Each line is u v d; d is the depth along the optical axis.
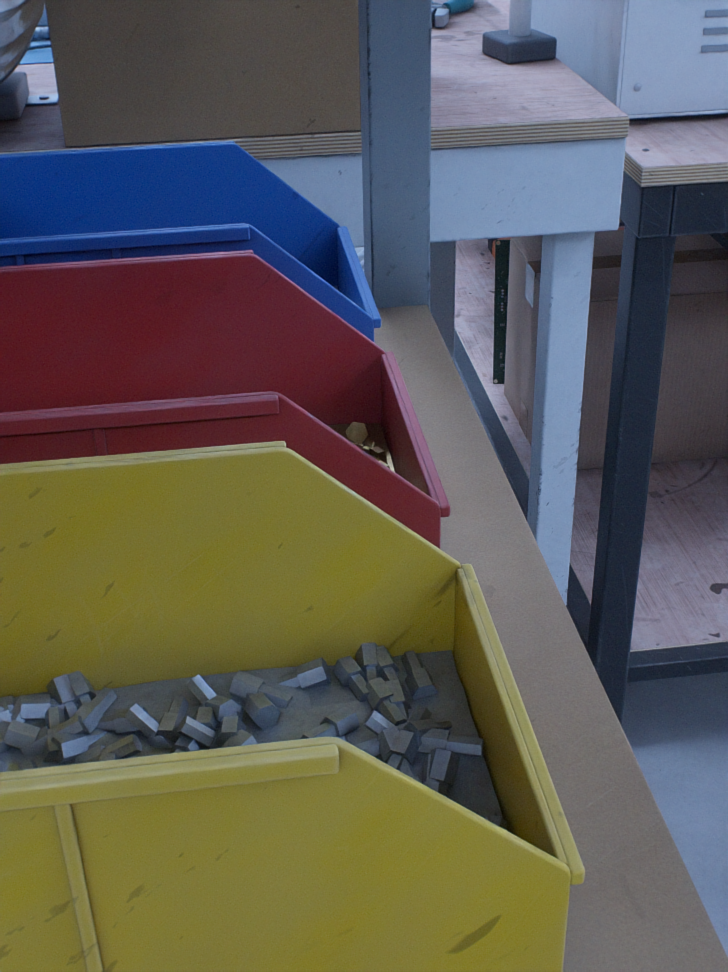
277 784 0.308
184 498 0.433
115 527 0.435
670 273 1.201
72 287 0.586
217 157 0.755
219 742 0.437
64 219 0.761
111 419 0.457
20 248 0.613
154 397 0.621
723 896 1.415
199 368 0.616
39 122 1.088
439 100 1.128
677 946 0.401
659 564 1.630
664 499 1.767
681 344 1.757
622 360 1.250
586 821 0.447
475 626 0.435
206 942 0.333
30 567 0.439
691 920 0.409
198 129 1.027
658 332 1.231
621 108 1.214
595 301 1.706
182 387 0.620
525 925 0.348
